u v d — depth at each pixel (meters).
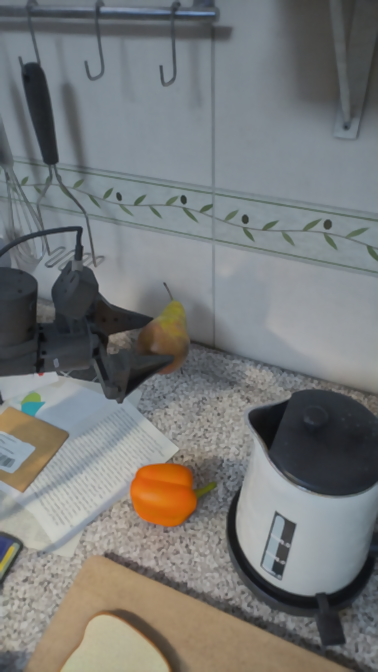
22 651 0.497
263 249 0.608
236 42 0.467
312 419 0.415
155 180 0.614
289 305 0.647
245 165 0.545
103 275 0.777
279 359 0.722
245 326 0.709
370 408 0.679
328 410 0.446
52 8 0.487
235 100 0.503
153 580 0.532
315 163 0.509
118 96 0.560
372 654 0.483
